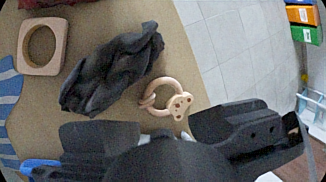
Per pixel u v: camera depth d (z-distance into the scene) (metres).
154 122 0.297
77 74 0.191
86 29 0.216
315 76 1.712
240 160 0.071
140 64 0.216
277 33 1.486
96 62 0.195
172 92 0.291
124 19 0.230
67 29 0.201
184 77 0.290
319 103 1.589
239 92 1.496
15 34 0.168
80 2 0.199
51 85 0.220
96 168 0.073
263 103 0.079
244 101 0.081
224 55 1.319
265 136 0.067
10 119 0.199
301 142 0.062
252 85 1.536
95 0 0.197
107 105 0.206
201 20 1.166
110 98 0.201
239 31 1.303
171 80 0.265
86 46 0.224
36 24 0.163
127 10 0.227
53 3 0.168
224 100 1.457
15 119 0.204
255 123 0.066
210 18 1.183
